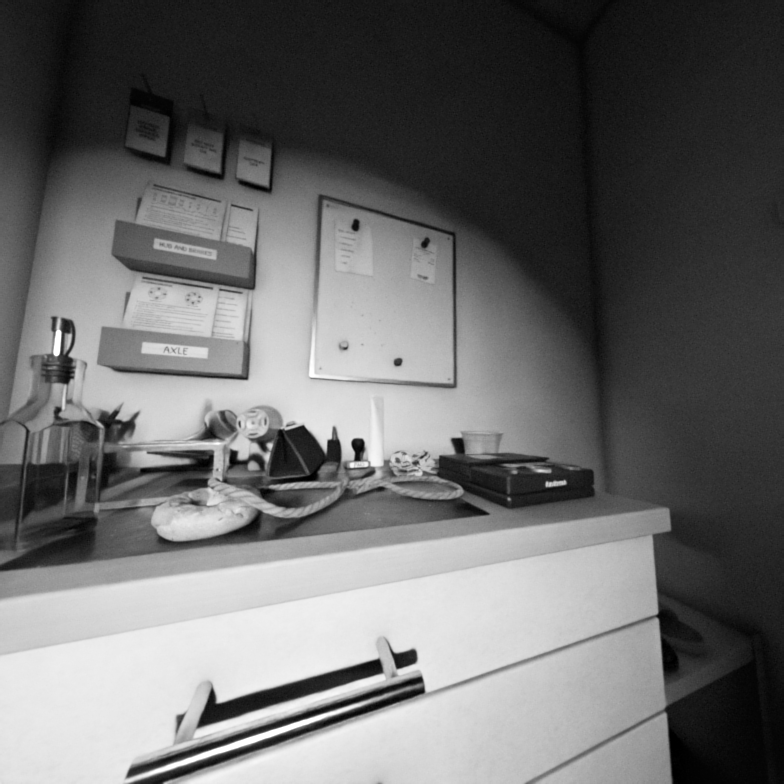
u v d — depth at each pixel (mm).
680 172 747
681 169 746
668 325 757
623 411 856
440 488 375
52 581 149
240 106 615
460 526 241
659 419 767
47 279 479
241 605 165
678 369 732
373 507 286
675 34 773
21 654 143
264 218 610
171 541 198
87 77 525
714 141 685
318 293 622
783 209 568
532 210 896
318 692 188
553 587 263
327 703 155
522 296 847
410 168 752
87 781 147
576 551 277
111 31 545
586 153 1018
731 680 617
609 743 269
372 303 663
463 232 793
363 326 650
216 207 569
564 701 255
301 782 180
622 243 882
